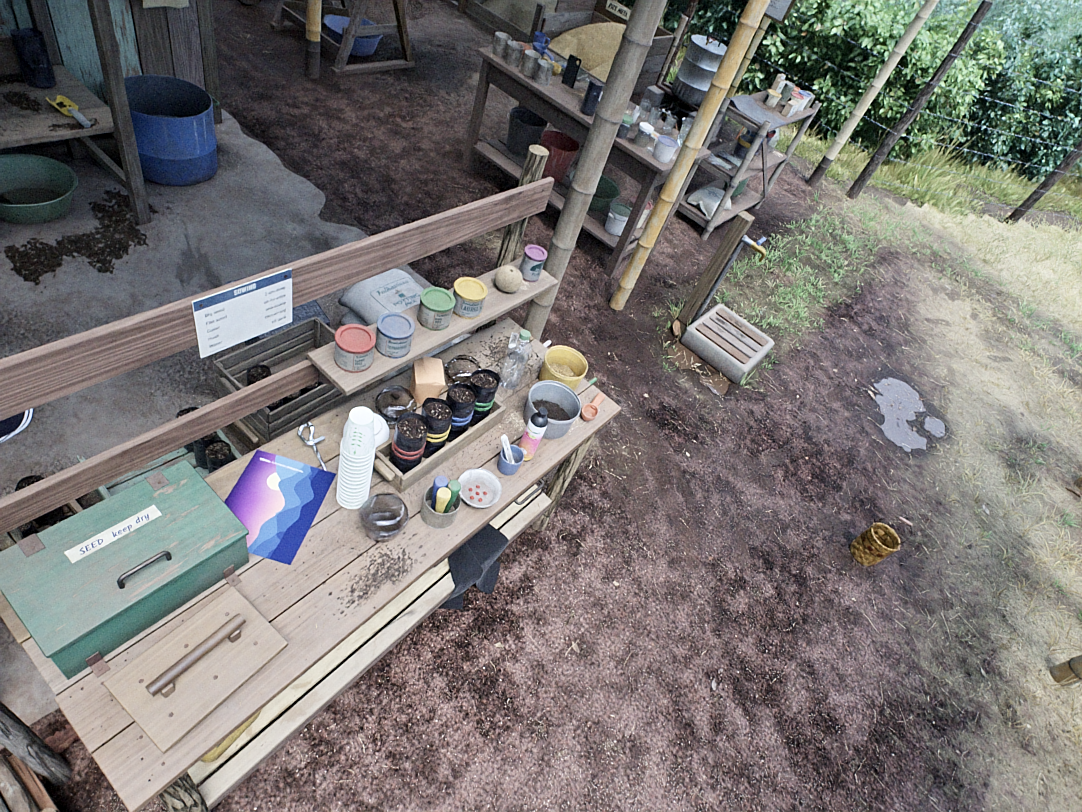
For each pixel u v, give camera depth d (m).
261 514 1.535
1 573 1.162
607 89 2.151
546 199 1.921
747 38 2.751
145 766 1.155
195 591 1.353
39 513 1.211
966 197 7.150
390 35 5.705
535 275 1.988
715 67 5.541
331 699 1.835
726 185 5.066
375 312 2.698
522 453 1.815
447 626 2.272
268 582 1.434
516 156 4.405
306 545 1.516
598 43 6.337
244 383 2.483
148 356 1.167
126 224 3.166
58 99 2.843
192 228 3.283
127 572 1.189
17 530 1.243
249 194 3.604
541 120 4.407
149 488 1.346
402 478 1.636
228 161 3.757
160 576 1.235
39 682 1.830
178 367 2.687
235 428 2.491
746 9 2.694
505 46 3.883
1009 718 2.695
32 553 1.197
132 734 1.180
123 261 2.997
